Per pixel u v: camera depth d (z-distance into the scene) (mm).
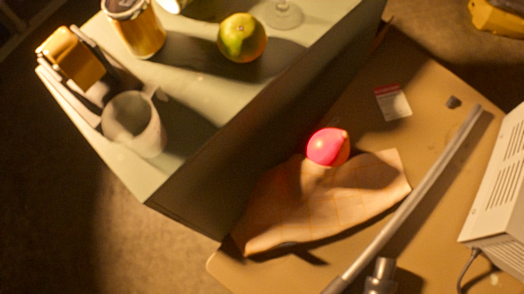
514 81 1400
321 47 632
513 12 1304
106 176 1394
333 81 865
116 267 1275
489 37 1484
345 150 576
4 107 1555
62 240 1321
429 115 651
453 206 591
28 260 1301
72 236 1324
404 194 594
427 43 1489
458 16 1532
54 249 1310
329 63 737
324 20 605
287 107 731
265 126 709
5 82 1606
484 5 1366
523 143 481
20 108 1541
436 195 601
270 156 910
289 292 570
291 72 609
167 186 550
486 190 547
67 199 1375
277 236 586
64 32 455
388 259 533
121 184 1379
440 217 587
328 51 677
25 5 1524
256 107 601
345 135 573
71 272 1277
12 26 1486
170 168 538
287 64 580
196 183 639
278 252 593
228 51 549
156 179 534
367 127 652
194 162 566
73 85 576
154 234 1307
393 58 696
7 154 1467
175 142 551
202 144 547
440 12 1543
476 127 635
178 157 543
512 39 1475
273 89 602
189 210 718
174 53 604
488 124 635
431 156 625
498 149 580
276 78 577
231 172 753
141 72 597
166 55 604
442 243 572
